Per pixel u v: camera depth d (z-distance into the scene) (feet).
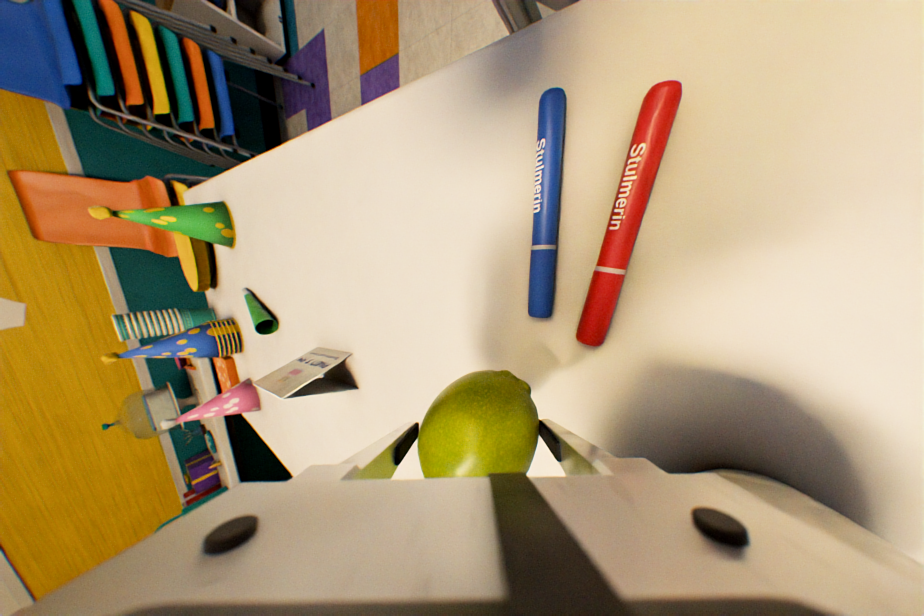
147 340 4.814
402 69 3.552
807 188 0.336
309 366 1.098
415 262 0.785
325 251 1.086
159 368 5.010
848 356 0.343
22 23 3.160
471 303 0.692
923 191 0.290
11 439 3.877
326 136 0.923
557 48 0.465
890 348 0.323
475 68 0.560
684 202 0.407
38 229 3.605
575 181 0.490
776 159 0.346
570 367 0.567
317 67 4.624
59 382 4.125
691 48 0.371
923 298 0.303
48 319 3.944
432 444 0.350
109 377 4.529
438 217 0.700
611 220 0.434
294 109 5.334
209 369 4.193
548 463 0.649
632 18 0.401
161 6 4.065
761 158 0.353
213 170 5.114
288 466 2.113
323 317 1.217
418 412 0.927
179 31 3.558
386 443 0.310
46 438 4.123
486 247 0.631
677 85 0.357
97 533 4.750
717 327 0.414
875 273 0.319
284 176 1.168
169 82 3.706
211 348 2.025
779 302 0.370
